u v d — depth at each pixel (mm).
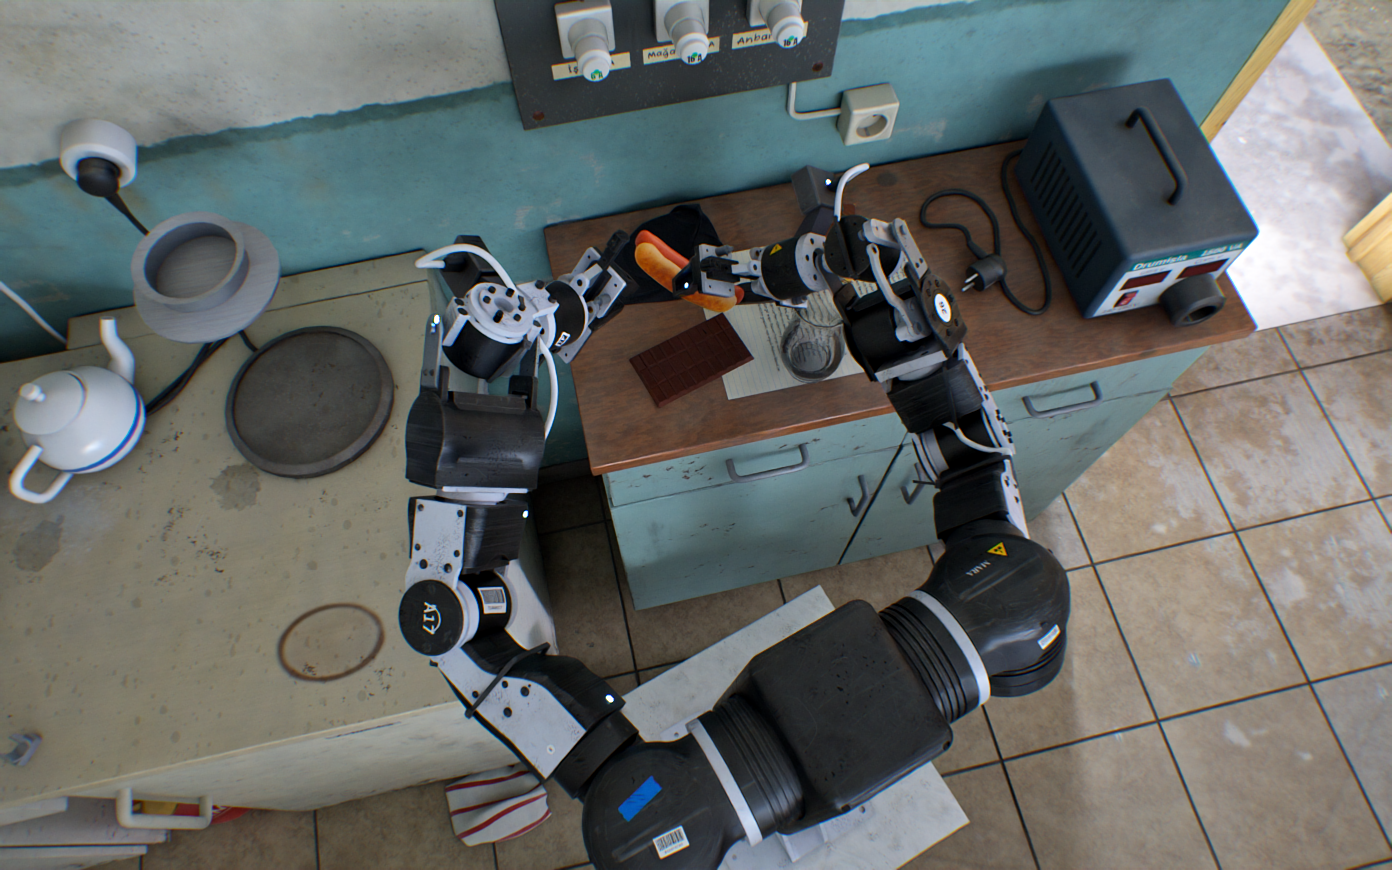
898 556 1943
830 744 607
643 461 1095
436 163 1077
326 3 856
